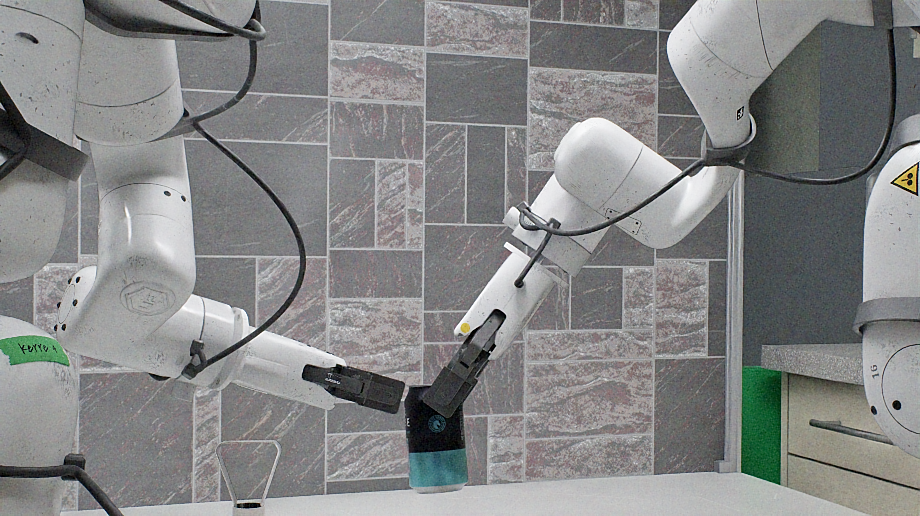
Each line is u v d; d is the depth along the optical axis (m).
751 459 2.174
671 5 1.902
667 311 1.908
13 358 0.551
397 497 1.713
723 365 1.944
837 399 1.951
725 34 0.938
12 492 0.550
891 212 0.727
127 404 1.634
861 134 2.482
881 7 0.927
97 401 1.621
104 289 0.931
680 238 1.075
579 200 1.134
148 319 0.955
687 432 1.924
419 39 1.764
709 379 1.936
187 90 1.654
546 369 1.840
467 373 1.125
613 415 1.879
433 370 1.779
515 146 1.818
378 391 1.108
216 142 0.933
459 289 1.791
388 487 1.759
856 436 1.841
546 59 1.832
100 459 1.623
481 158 1.800
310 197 1.714
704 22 0.949
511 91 1.814
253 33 0.699
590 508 1.654
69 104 0.606
